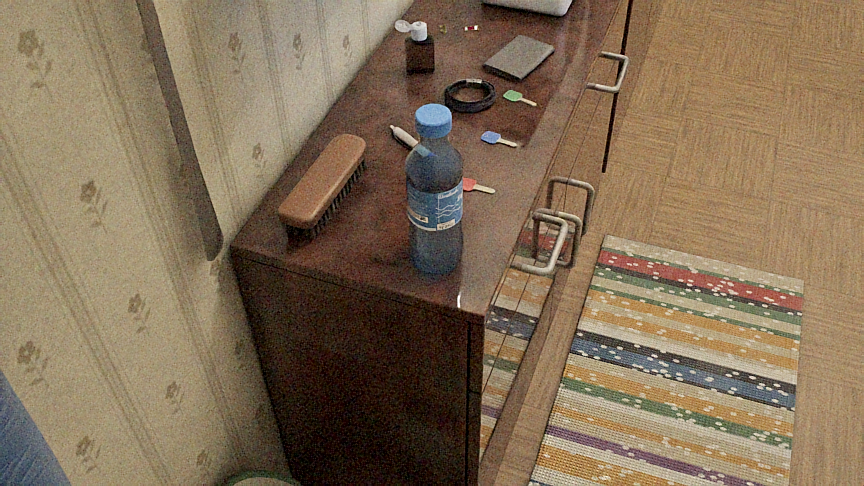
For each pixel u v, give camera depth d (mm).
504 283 1012
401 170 1119
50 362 773
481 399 1065
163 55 786
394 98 1231
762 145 2133
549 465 1509
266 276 1045
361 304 1012
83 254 782
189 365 1023
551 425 1567
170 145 873
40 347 755
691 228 1929
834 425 1557
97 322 828
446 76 1268
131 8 760
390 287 975
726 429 1552
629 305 1766
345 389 1166
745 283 1802
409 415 1152
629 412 1583
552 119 1190
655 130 2183
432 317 978
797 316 1735
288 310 1080
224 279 1055
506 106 1213
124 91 781
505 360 1174
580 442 1541
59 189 730
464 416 1102
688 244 1894
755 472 1488
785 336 1699
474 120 1191
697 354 1673
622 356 1674
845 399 1596
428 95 1235
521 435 1560
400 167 1123
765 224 1934
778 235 1908
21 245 701
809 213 1957
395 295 974
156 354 946
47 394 780
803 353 1675
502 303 1033
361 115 1204
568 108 1207
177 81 857
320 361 1139
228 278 1064
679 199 1998
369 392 1148
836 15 2571
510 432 1438
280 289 1053
